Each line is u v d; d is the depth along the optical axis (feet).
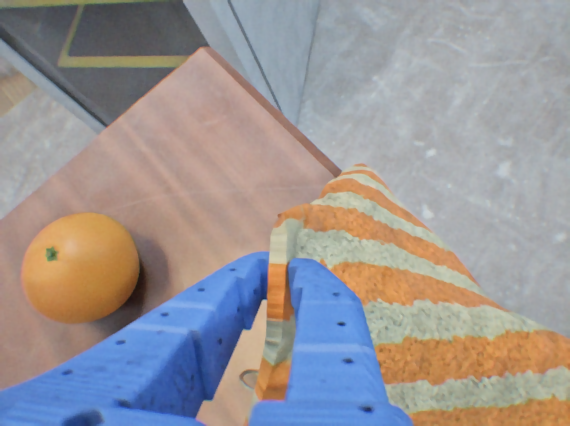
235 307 0.338
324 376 0.236
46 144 4.294
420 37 3.720
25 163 4.278
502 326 0.540
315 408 0.174
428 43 3.685
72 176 0.903
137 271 0.735
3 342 0.817
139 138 0.894
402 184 3.351
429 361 0.478
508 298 2.937
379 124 3.553
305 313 0.291
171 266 0.788
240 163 0.822
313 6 3.843
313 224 0.429
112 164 0.889
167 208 0.827
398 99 3.585
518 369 0.538
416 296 0.489
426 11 3.788
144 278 0.792
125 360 0.257
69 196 0.888
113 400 0.223
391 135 3.499
